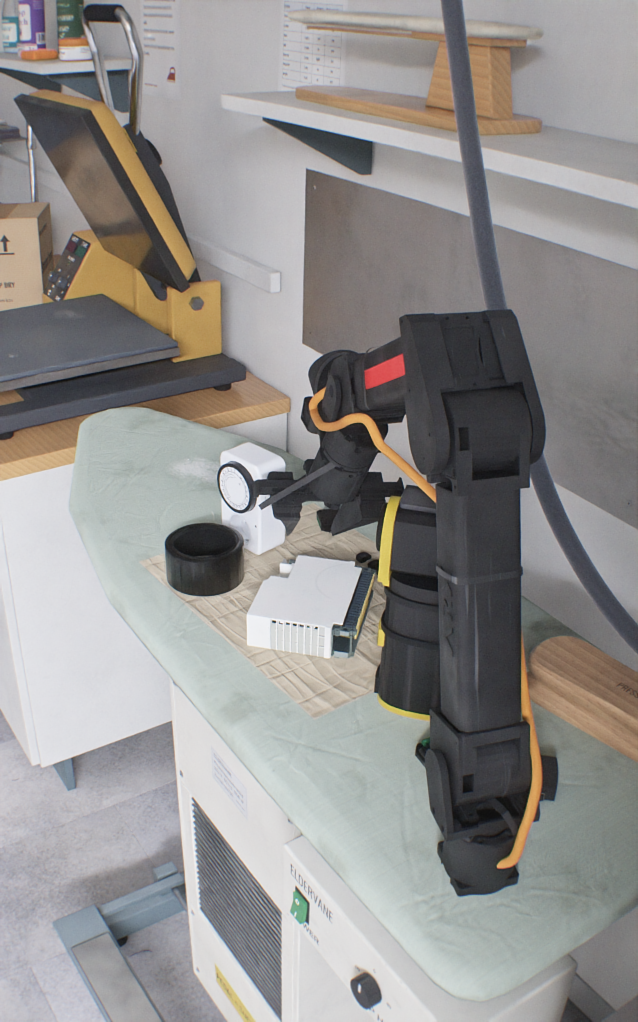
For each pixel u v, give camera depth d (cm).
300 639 105.8
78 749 203.5
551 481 79.5
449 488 75.1
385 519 89.5
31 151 278.5
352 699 100.2
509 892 78.8
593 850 82.9
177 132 210.9
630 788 89.6
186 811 137.2
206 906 143.0
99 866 190.1
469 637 72.7
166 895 175.1
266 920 135.4
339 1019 128.4
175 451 150.0
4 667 195.9
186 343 197.6
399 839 83.8
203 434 155.6
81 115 157.4
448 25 71.6
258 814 114.2
